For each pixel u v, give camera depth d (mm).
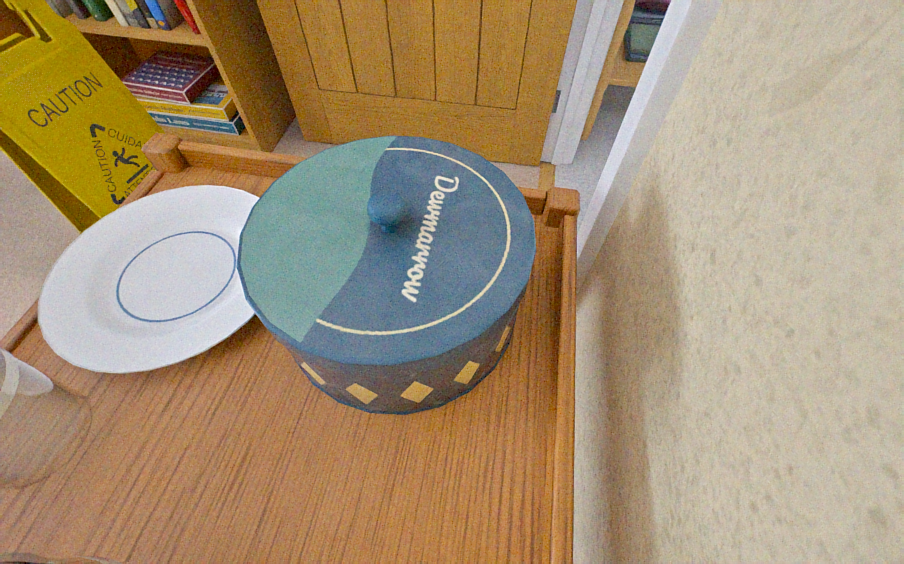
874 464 107
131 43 1426
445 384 238
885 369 108
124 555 218
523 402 269
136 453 246
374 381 215
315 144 1471
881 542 102
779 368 146
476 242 234
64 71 865
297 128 1520
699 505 181
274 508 232
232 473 241
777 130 167
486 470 246
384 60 1185
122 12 1090
